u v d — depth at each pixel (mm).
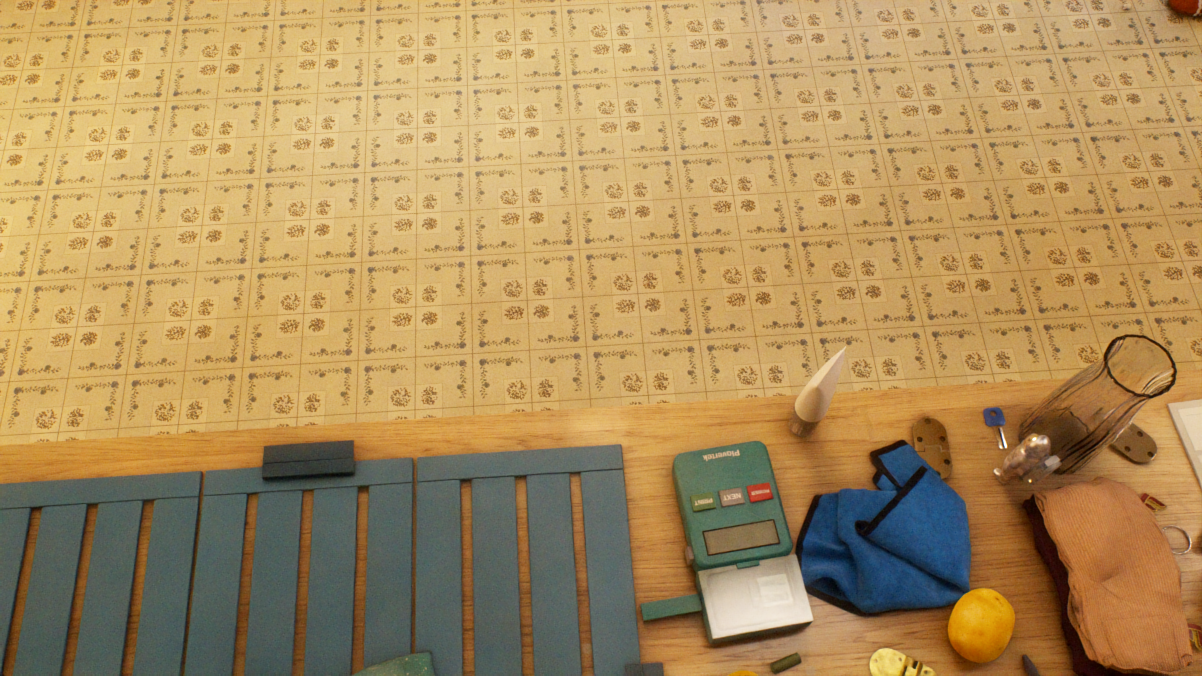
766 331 2073
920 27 2432
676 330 2074
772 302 2102
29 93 2347
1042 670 1048
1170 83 2355
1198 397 1183
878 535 1078
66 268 2141
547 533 1105
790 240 2169
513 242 2168
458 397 2009
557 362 2042
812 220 2191
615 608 1069
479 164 2257
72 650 1059
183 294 2113
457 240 2170
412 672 1028
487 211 2202
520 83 2358
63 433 1977
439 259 2149
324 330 2075
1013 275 2130
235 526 1109
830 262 2145
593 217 2195
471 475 1134
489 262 2146
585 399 2007
